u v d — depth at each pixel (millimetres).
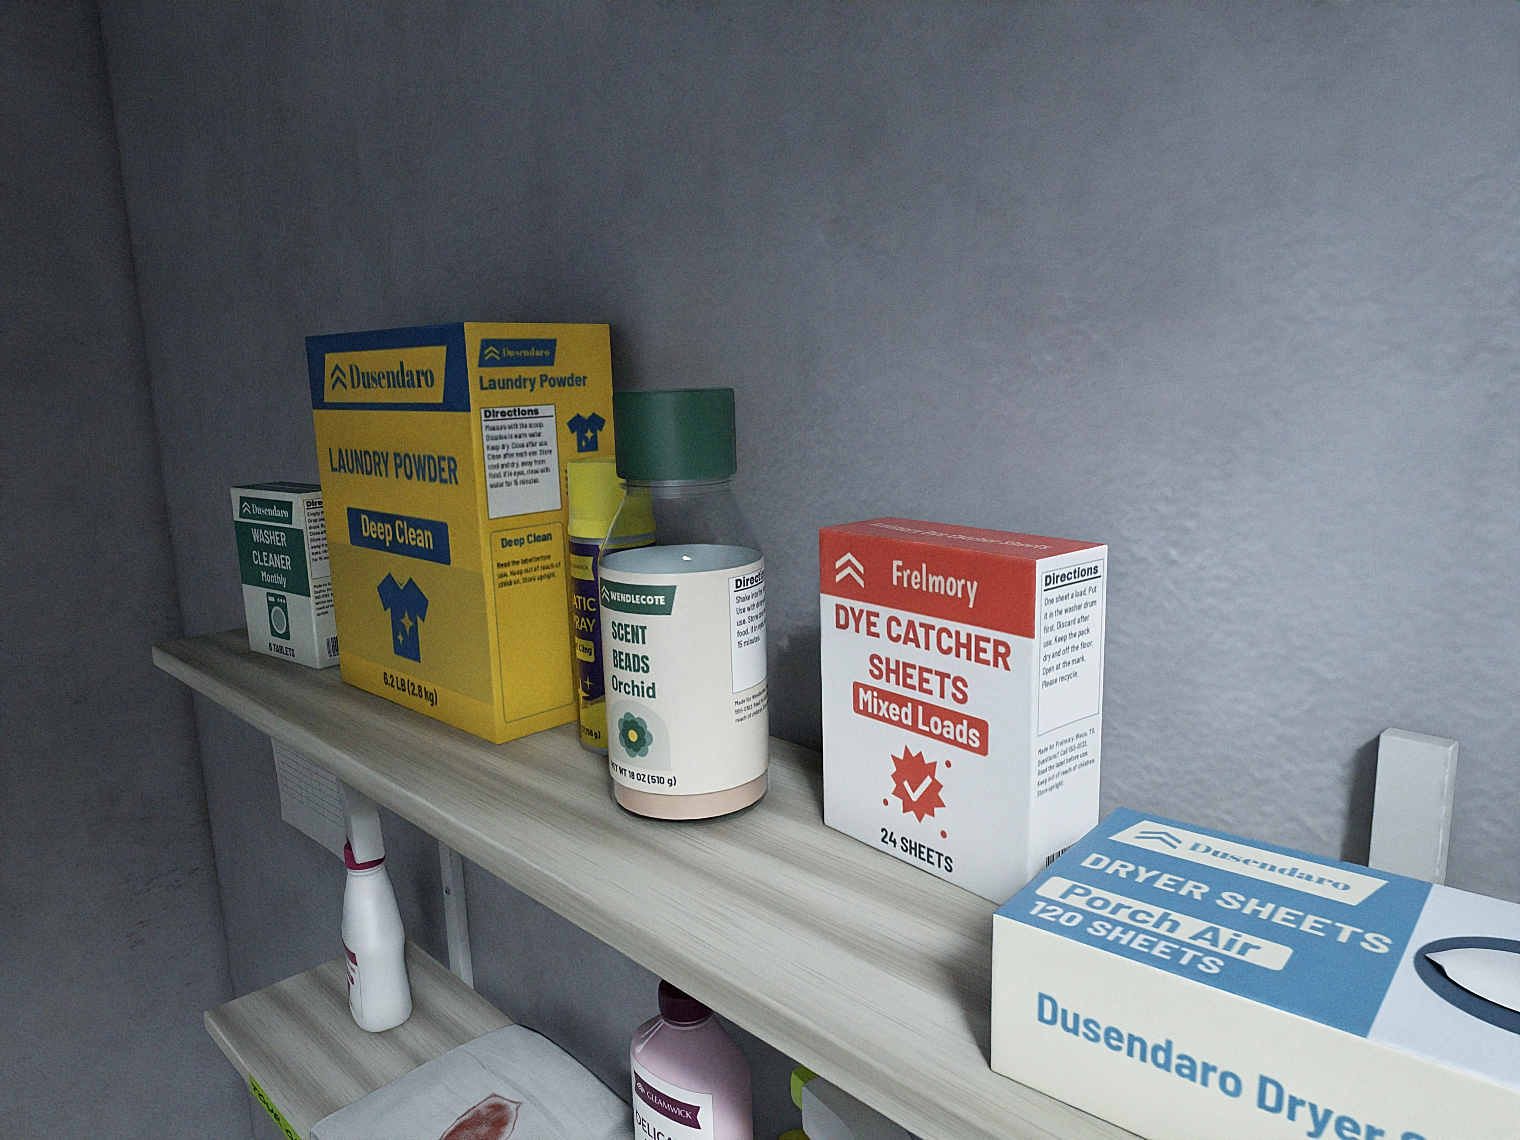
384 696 753
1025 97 484
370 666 761
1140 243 456
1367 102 388
